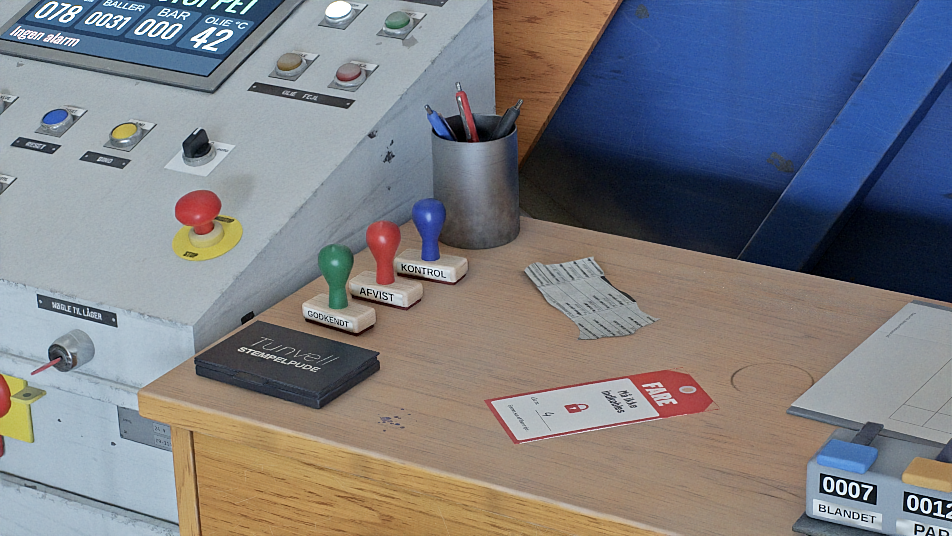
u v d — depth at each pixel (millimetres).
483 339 1904
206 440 1849
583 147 2505
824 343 1878
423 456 1726
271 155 2078
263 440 1785
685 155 2442
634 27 2420
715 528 1619
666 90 2427
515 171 2066
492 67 2242
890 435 1728
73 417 2149
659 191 2475
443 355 1879
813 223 2308
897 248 2352
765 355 1862
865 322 1911
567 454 1722
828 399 1783
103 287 1973
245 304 1968
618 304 1956
